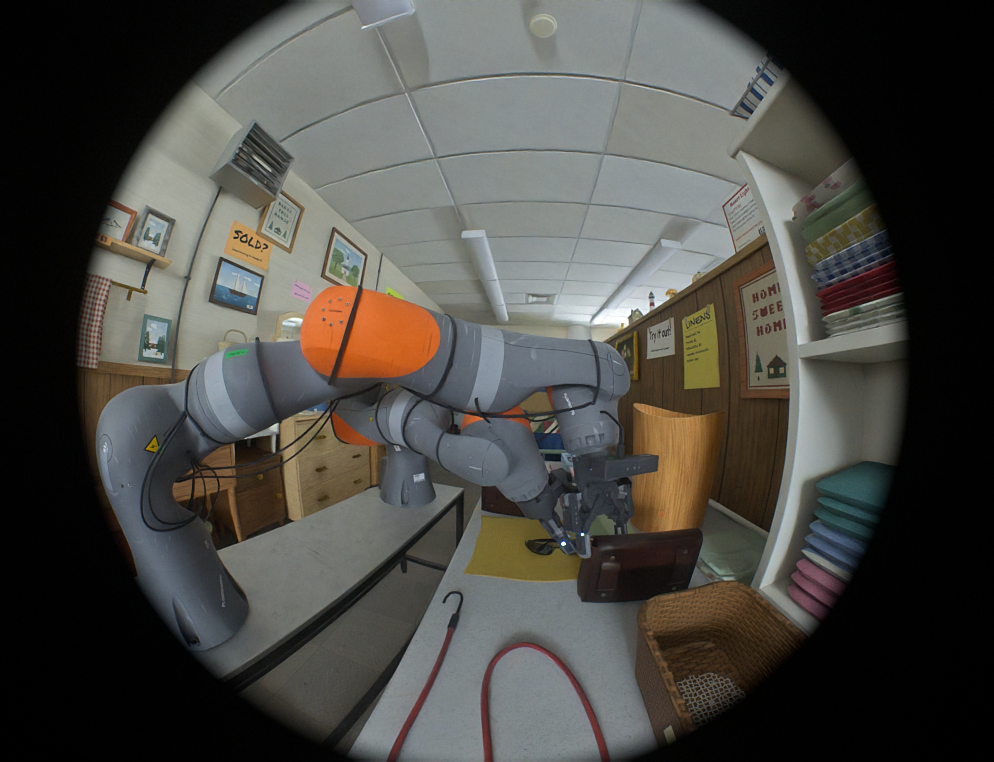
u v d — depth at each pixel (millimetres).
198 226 849
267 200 1134
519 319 6376
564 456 1154
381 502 919
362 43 624
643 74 752
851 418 176
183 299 846
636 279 3322
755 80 131
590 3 429
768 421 441
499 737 99
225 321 1183
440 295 4815
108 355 415
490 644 240
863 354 126
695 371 807
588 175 1689
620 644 216
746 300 505
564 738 91
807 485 186
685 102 829
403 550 658
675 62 606
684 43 476
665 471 501
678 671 138
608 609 293
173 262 744
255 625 222
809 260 185
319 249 2018
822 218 143
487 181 1872
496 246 2980
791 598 128
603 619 272
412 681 165
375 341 279
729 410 607
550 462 1227
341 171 1605
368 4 388
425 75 902
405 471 950
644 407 706
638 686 139
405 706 128
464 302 5213
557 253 3049
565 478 495
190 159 621
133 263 495
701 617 184
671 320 991
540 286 4185
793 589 132
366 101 1021
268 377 279
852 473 130
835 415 185
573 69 833
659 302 4318
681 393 904
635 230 2326
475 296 4833
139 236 475
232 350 256
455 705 139
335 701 332
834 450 180
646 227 2233
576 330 2494
